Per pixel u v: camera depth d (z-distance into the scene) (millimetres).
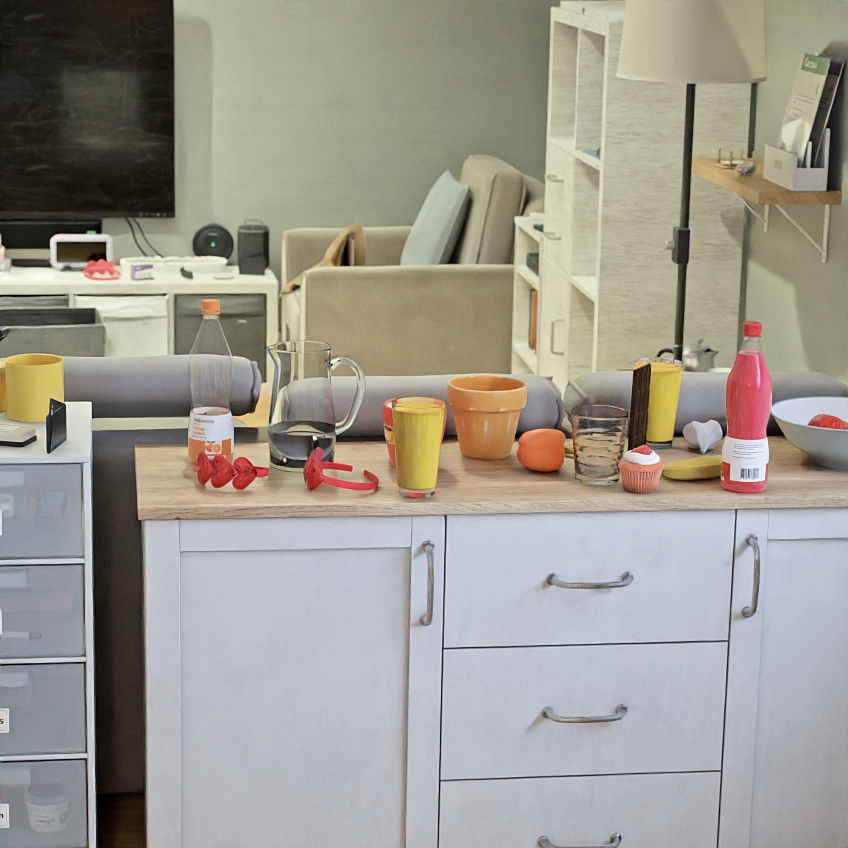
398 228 7931
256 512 3577
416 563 3648
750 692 3786
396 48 8168
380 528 3626
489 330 7140
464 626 3686
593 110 6082
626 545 3692
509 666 3713
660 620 3732
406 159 8269
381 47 8159
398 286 7065
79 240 8018
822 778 3852
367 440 4074
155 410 4061
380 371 7122
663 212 5794
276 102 8153
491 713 3729
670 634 3740
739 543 3719
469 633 3690
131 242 8198
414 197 8307
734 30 4928
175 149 8141
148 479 3719
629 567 3702
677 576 3718
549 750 3759
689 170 5133
